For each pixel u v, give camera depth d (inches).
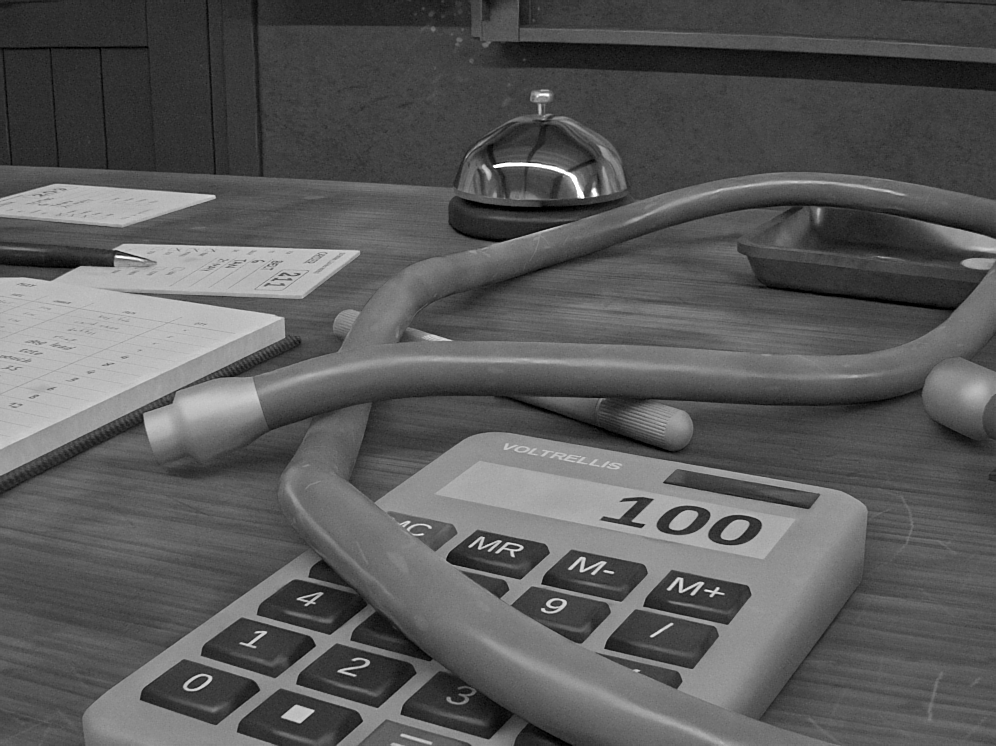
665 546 12.00
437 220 27.60
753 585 11.34
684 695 8.89
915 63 75.58
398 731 9.49
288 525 14.22
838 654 11.67
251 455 16.02
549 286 22.85
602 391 15.91
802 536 12.07
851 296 22.10
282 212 28.52
